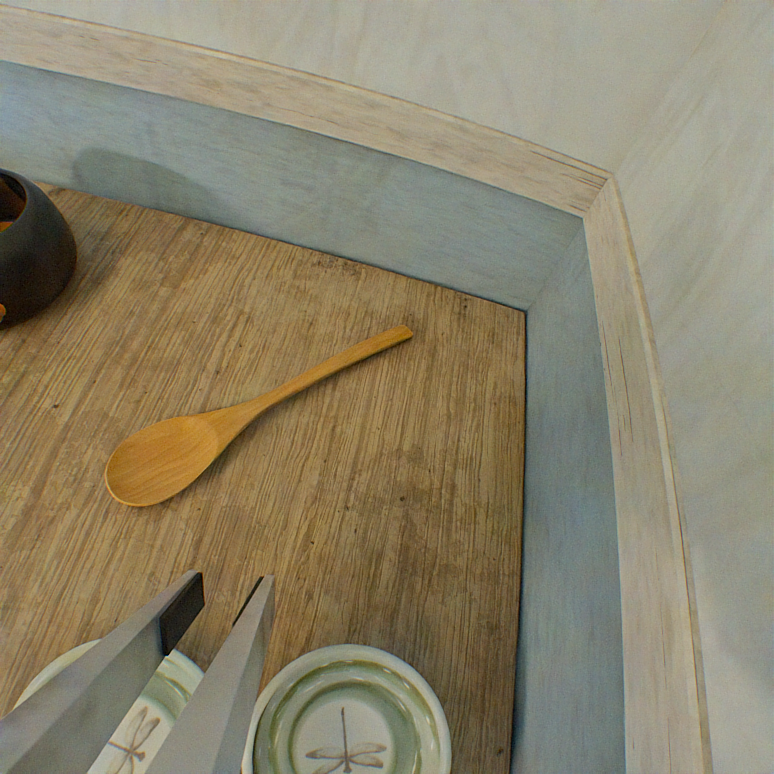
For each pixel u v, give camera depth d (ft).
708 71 0.748
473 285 1.370
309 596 0.873
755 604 0.455
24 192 0.950
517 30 0.838
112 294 1.106
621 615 0.659
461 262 1.312
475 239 1.245
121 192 1.268
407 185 1.149
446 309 1.323
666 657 0.528
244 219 1.297
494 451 1.126
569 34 0.827
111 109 1.070
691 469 0.606
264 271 1.247
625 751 0.538
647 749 0.507
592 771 0.607
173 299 1.139
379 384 1.148
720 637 0.485
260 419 1.033
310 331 1.181
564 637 0.781
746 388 0.546
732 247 0.620
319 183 1.178
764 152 0.588
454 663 0.867
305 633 0.838
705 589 0.526
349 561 0.924
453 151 1.041
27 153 1.192
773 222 0.553
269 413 1.045
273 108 1.014
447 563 0.965
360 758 0.730
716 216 0.666
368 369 1.163
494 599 0.947
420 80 0.944
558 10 0.798
